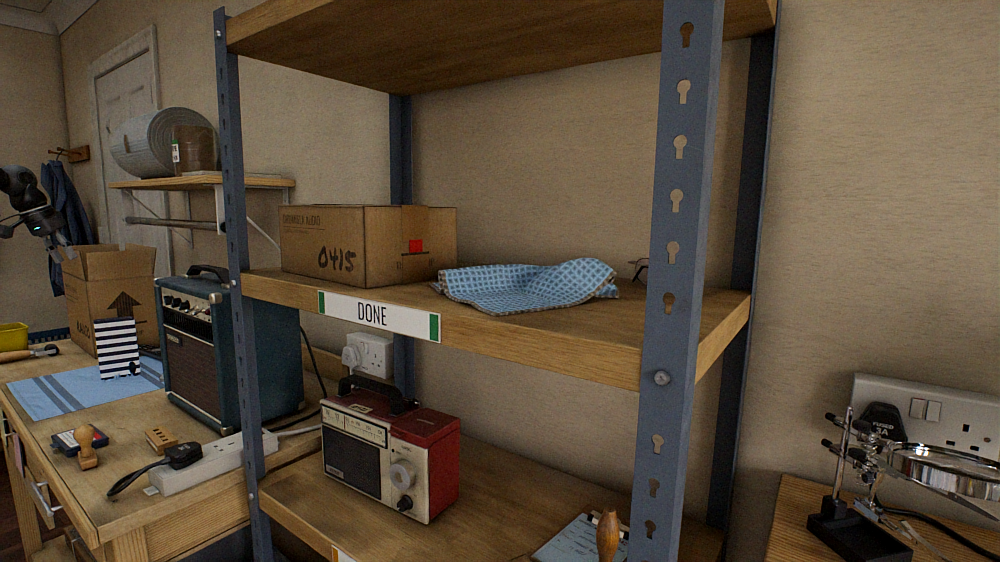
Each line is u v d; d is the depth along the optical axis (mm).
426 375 1091
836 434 631
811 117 606
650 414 366
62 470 792
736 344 673
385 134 1076
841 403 623
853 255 597
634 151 748
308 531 709
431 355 1073
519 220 891
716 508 716
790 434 664
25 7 2340
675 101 328
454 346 483
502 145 893
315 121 1225
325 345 1319
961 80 516
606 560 516
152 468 756
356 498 780
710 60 312
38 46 2477
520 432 950
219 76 699
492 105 895
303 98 1244
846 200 594
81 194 2595
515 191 888
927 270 555
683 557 656
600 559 520
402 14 568
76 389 1140
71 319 1503
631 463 815
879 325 589
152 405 1068
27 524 1474
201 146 1291
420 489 705
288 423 985
